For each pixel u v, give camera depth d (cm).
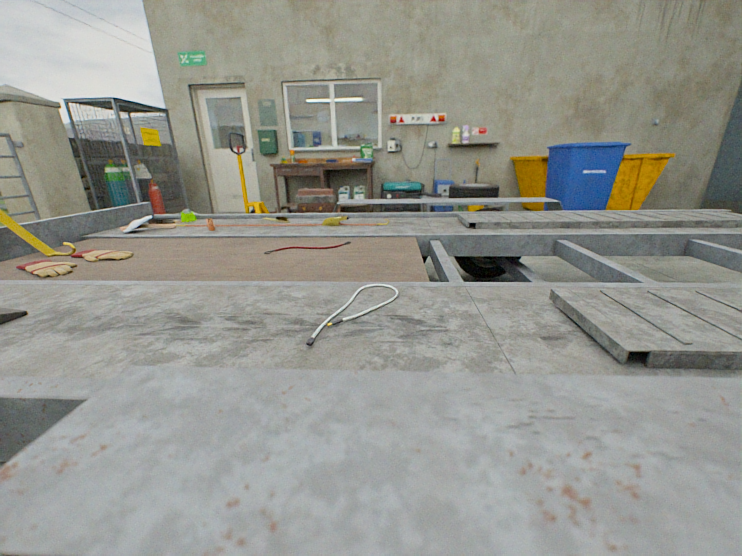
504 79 489.5
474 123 512.3
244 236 175.7
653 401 38.7
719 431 34.4
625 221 176.0
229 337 73.1
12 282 110.6
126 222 212.4
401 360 63.6
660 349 58.6
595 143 348.0
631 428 34.9
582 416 36.7
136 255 145.4
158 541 25.3
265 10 476.9
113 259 139.9
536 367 60.7
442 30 472.8
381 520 26.5
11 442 55.0
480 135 517.8
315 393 41.1
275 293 97.2
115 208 203.9
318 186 559.9
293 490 29.0
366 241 163.0
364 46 485.2
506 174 535.6
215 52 499.2
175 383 43.5
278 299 92.9
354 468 31.0
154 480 30.2
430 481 29.6
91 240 176.3
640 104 490.5
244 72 506.3
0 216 142.1
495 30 469.2
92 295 98.3
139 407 39.3
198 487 29.4
